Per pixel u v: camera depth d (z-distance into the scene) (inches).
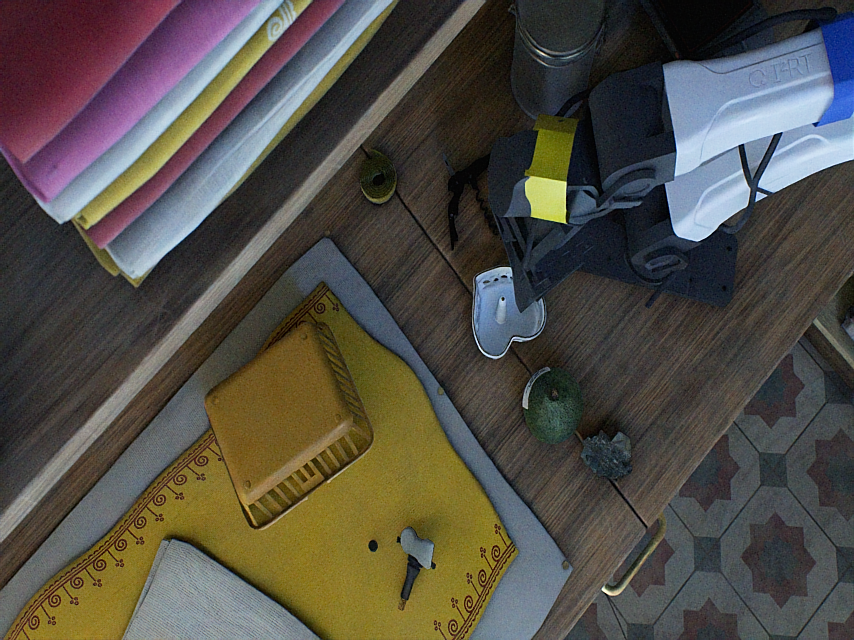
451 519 39.73
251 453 37.36
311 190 19.73
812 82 28.09
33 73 13.32
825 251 41.90
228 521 40.17
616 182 29.76
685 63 29.12
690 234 36.14
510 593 39.17
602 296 41.96
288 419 37.58
